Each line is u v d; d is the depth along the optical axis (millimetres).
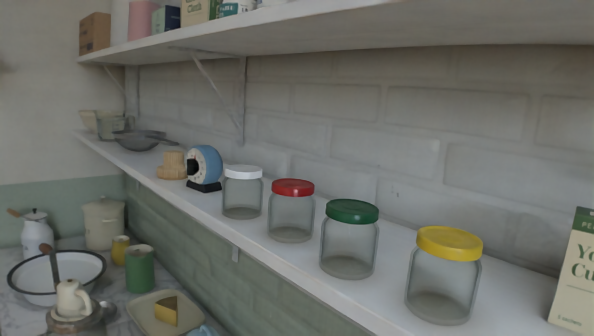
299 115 729
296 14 394
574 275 291
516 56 422
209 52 779
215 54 799
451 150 496
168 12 865
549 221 407
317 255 431
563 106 388
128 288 1157
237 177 522
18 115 1314
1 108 1267
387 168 577
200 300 1146
